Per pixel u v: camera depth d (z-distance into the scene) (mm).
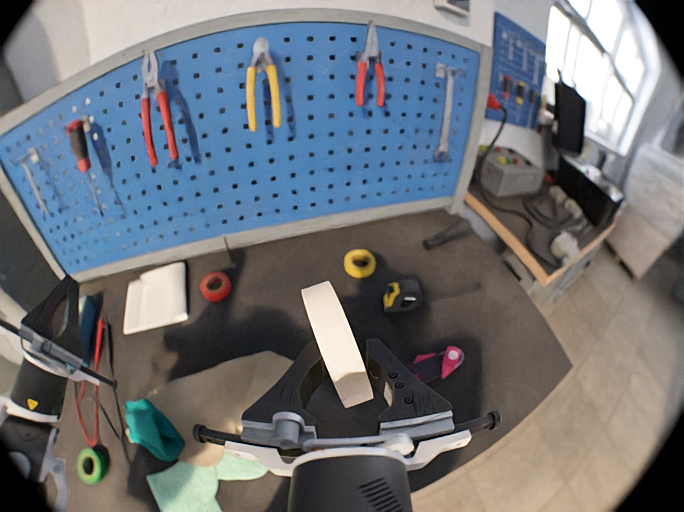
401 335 436
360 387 167
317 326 175
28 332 98
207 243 528
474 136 542
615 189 702
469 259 574
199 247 527
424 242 595
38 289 335
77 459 157
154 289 483
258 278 529
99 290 464
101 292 460
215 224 511
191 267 544
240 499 207
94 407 248
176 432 263
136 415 245
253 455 97
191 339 412
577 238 641
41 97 164
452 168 604
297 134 444
